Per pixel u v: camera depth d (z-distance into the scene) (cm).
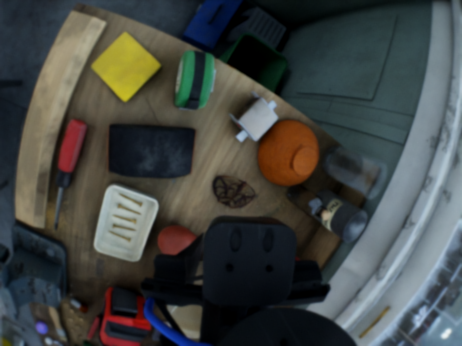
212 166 34.5
